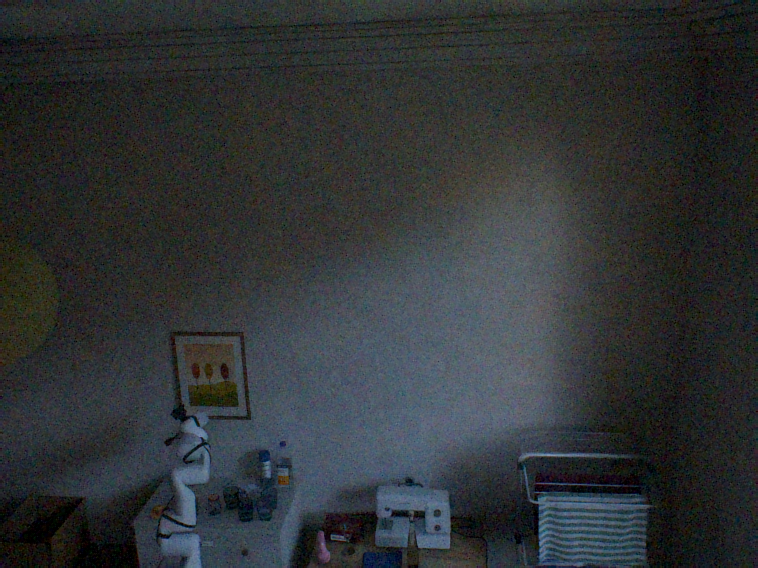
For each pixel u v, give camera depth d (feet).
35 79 12.168
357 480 13.608
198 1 6.420
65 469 14.280
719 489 10.306
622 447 12.829
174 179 12.445
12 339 7.186
